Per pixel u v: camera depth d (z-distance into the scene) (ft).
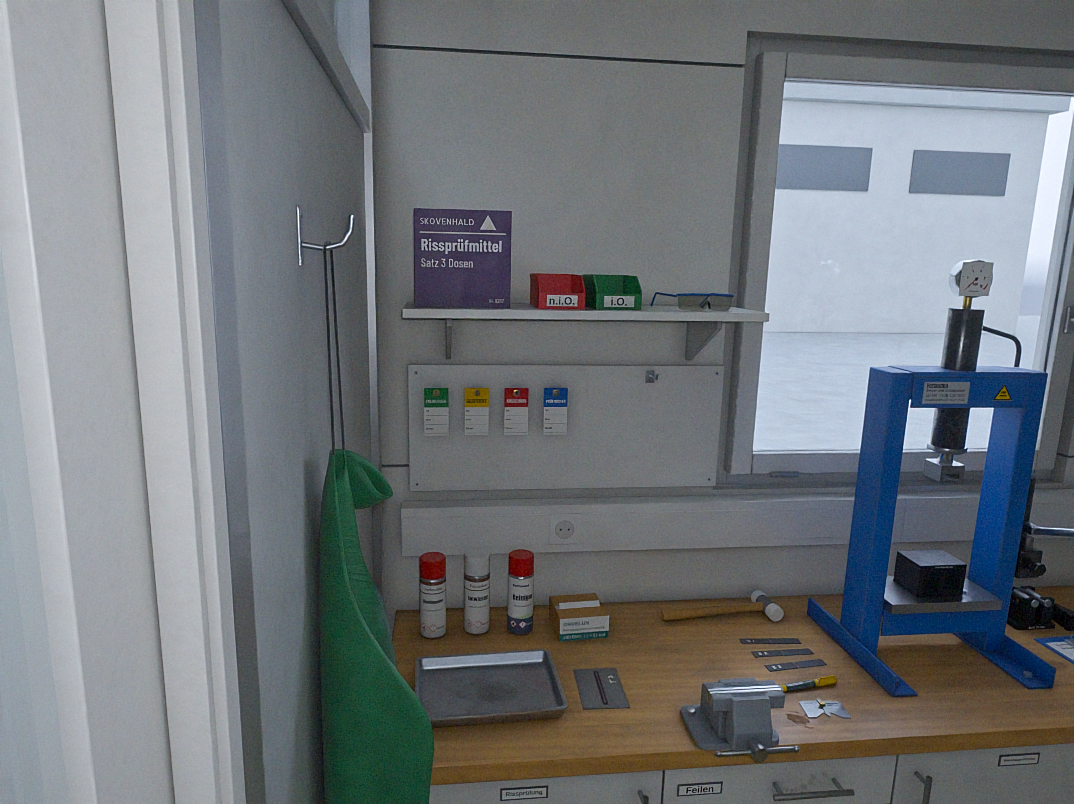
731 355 6.371
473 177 5.672
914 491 6.691
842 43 5.949
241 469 1.794
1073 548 7.022
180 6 1.383
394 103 5.496
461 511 6.013
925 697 5.189
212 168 1.574
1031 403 5.373
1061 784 5.106
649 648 5.770
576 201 5.802
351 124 4.592
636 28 5.592
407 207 5.659
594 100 5.662
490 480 6.133
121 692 1.399
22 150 1.075
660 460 6.278
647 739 4.670
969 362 5.280
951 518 6.562
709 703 4.501
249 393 2.120
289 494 2.674
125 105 1.358
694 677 5.380
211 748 1.641
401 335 5.852
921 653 5.780
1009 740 4.851
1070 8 5.958
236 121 1.994
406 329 5.847
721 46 5.693
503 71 5.541
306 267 3.030
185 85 1.408
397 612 6.269
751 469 6.438
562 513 6.122
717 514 6.279
